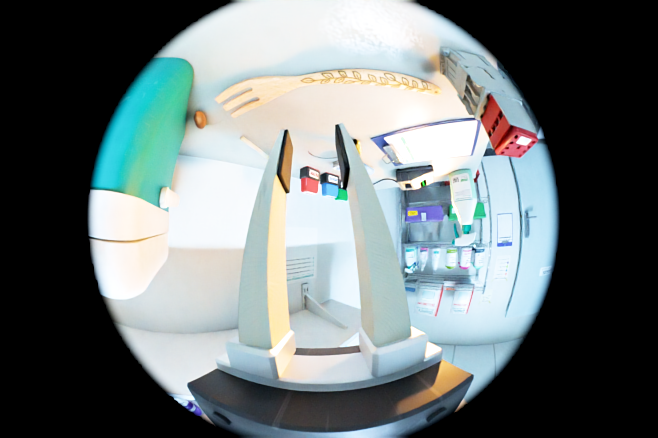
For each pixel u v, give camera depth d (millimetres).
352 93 152
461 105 107
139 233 53
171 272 218
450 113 135
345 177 59
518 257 456
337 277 655
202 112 142
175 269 228
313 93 155
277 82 123
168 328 156
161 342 94
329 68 111
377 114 191
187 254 261
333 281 635
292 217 505
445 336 902
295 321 407
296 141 285
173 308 194
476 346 503
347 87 142
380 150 309
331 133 258
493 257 727
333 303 552
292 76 118
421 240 1369
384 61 89
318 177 447
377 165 395
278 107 179
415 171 364
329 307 517
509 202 604
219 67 75
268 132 244
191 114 134
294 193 515
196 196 287
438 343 924
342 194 536
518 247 476
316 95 159
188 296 240
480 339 522
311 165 415
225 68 81
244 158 341
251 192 404
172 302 198
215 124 184
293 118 210
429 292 1040
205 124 161
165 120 62
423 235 1357
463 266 788
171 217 234
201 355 146
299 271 510
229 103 136
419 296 1106
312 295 545
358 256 52
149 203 75
